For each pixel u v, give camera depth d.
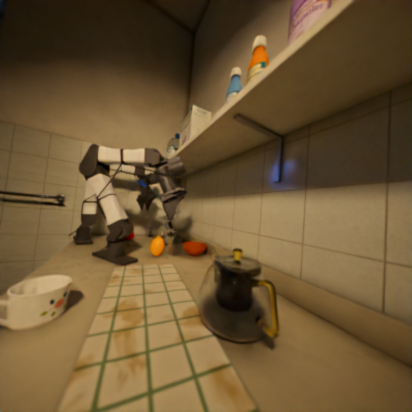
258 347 0.257
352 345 0.280
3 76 0.850
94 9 1.049
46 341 0.234
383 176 0.305
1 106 0.846
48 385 0.179
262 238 0.540
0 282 0.841
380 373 0.231
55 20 0.953
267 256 0.516
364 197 0.326
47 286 0.318
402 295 0.271
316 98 0.340
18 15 0.877
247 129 0.486
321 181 0.398
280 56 0.274
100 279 0.439
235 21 0.842
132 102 1.165
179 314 0.317
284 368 0.225
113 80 1.104
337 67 0.269
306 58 0.259
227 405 0.173
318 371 0.225
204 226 0.903
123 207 1.130
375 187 0.313
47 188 0.932
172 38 1.314
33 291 0.304
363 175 0.330
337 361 0.244
